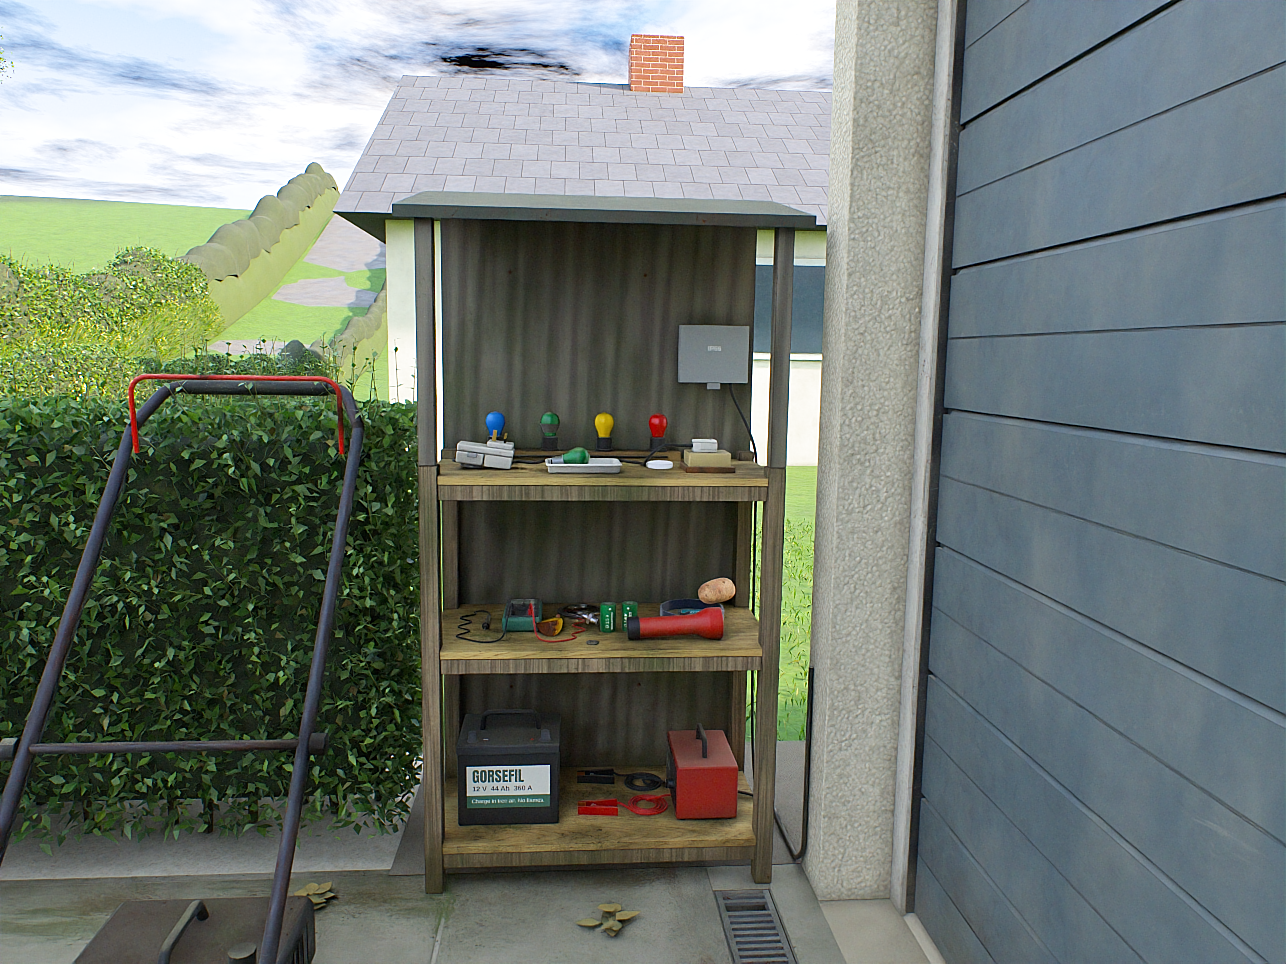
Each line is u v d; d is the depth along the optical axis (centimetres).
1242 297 93.6
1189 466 101.5
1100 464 118.4
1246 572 93.0
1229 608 95.3
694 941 172.9
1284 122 88.2
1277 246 89.0
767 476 181.5
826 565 181.5
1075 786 123.9
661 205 184.6
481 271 206.1
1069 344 125.9
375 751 198.5
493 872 194.9
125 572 183.1
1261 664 90.8
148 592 189.4
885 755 183.4
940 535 169.0
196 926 148.9
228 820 191.8
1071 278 125.4
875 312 171.5
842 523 176.3
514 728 200.9
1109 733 116.2
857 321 171.4
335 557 155.9
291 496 189.1
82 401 226.9
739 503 213.1
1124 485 113.3
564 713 221.3
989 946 148.7
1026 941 136.8
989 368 149.7
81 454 181.2
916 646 174.5
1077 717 123.5
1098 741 118.6
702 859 190.5
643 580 218.5
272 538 187.7
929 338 168.0
